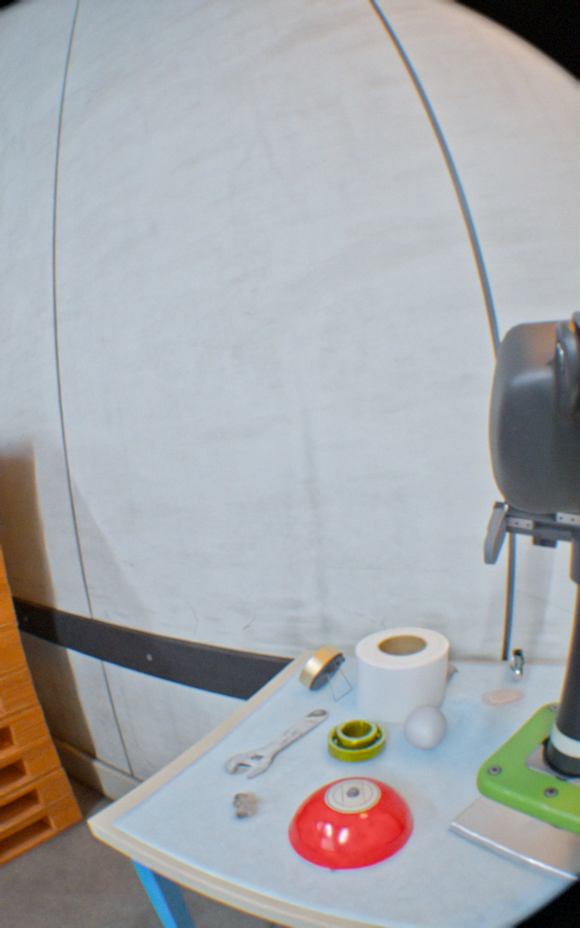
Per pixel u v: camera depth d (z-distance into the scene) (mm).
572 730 101
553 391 125
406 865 350
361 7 666
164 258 1101
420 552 856
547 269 640
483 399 754
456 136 669
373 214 805
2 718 1248
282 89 844
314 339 920
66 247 1311
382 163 769
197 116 985
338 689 793
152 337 1151
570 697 104
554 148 559
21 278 1466
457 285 745
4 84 1563
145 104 1073
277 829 455
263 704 777
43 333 1410
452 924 242
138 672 1319
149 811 504
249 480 1049
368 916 287
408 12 611
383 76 709
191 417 1114
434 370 798
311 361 931
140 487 1236
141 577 1282
